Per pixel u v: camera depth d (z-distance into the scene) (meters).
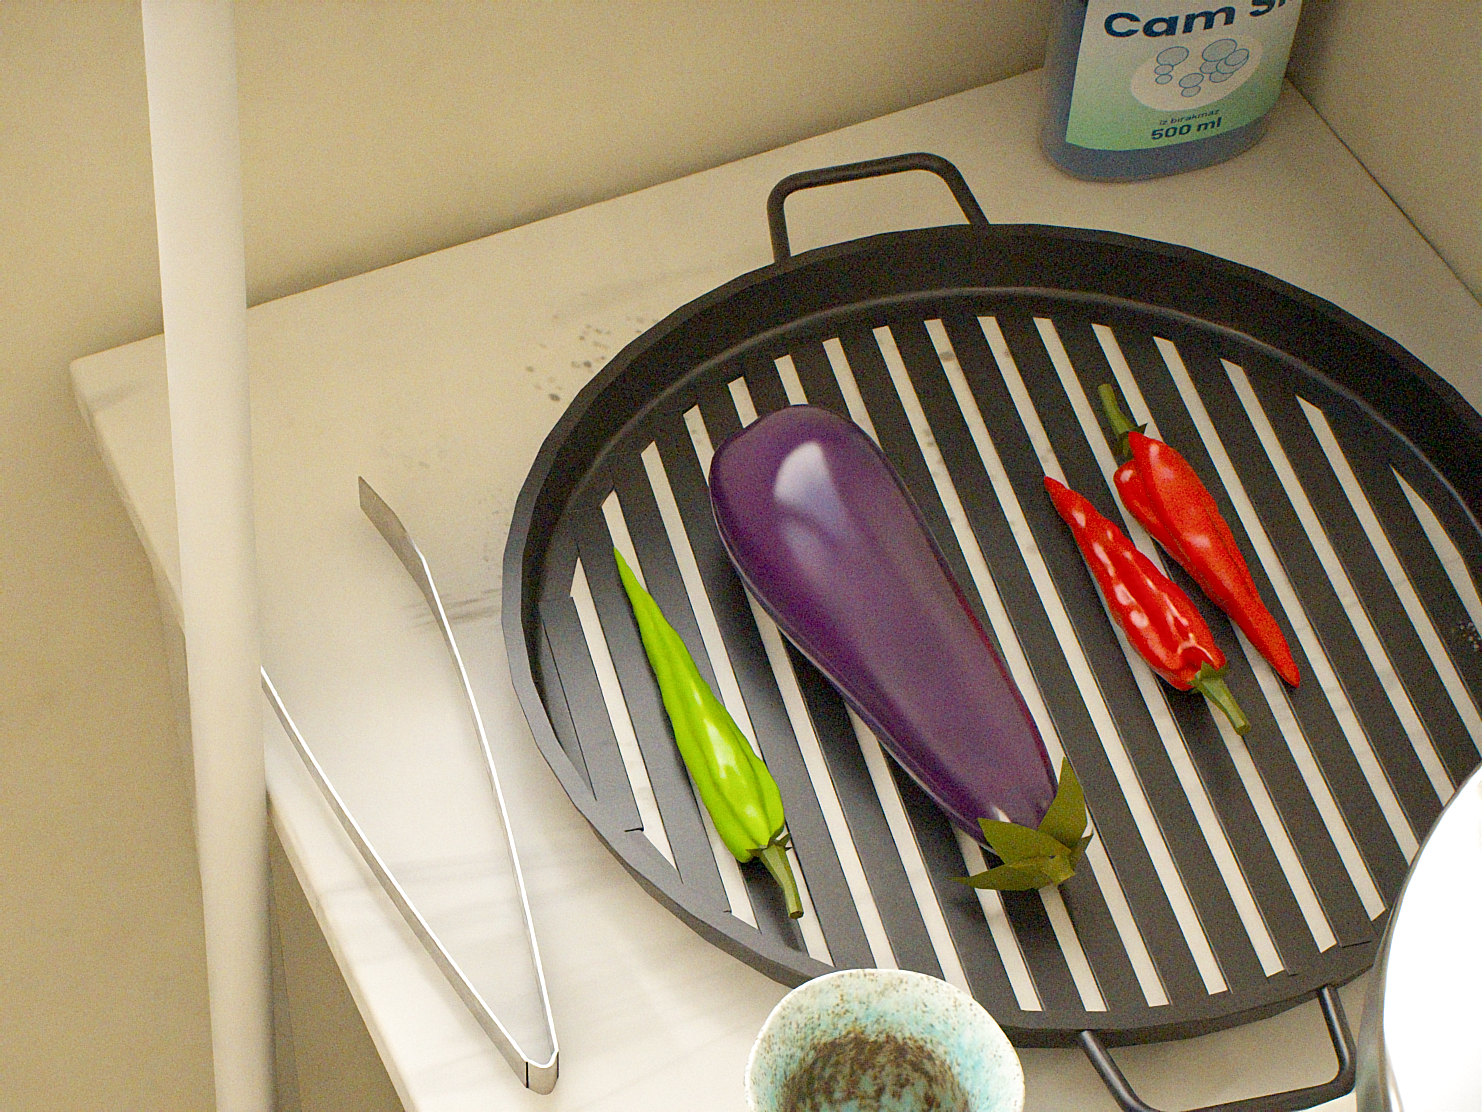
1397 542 1.035
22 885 1.351
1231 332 1.092
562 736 1.000
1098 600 1.025
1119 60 1.096
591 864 0.973
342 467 1.073
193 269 0.812
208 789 0.978
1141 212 1.133
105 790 1.324
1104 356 1.089
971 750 0.948
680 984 0.946
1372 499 1.046
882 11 1.159
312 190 1.120
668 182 1.151
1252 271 1.080
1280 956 0.942
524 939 0.957
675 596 1.032
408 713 1.010
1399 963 0.606
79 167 1.074
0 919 1.363
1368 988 0.625
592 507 1.056
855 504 0.982
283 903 1.431
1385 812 0.975
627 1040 0.935
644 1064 0.930
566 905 0.964
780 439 0.999
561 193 1.166
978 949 0.947
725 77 1.154
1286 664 0.999
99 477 1.186
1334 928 0.947
